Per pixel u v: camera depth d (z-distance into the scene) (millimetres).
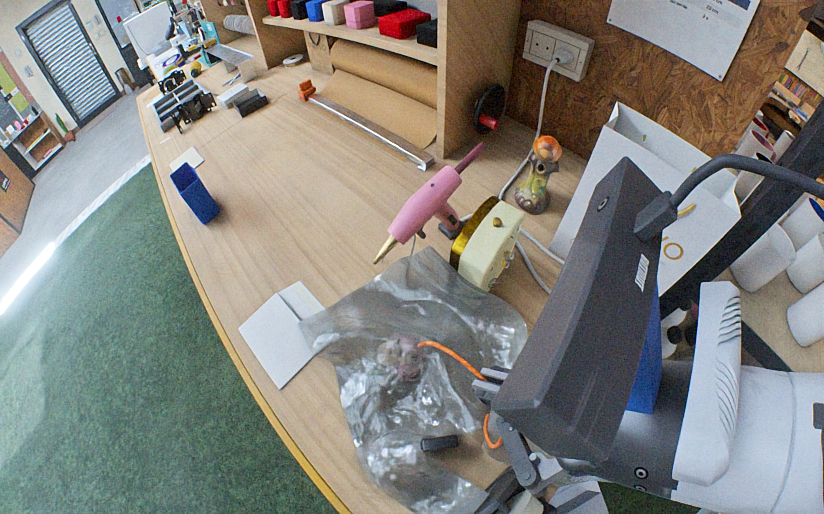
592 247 94
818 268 260
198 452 1018
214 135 697
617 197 102
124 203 1979
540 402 63
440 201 373
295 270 453
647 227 89
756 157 378
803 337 249
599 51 409
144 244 1692
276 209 525
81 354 1239
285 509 919
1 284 1591
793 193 180
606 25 369
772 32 177
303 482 988
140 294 1471
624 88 417
